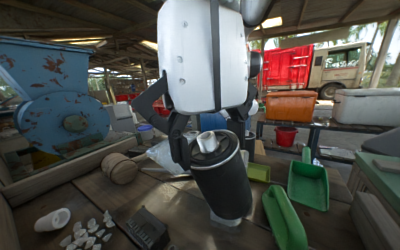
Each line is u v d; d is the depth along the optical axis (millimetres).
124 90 12195
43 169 574
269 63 6085
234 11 128
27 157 2164
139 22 3337
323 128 1409
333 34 3409
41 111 620
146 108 118
